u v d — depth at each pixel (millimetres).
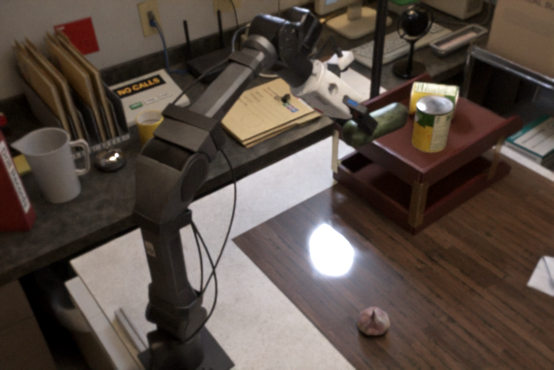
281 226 1386
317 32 1040
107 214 1593
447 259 1297
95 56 2024
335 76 1056
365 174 1508
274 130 1846
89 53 2001
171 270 915
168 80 2022
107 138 1831
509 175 1505
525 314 1187
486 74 2341
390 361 1112
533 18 1772
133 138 1853
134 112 1911
